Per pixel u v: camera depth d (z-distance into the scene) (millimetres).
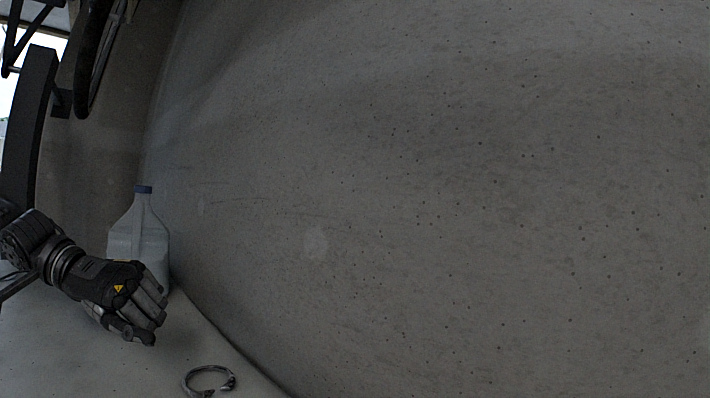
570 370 149
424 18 244
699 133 99
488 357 190
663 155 120
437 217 229
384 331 253
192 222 590
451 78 226
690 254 103
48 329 240
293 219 344
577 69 159
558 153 171
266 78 420
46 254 171
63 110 920
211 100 578
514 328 181
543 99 177
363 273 273
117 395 204
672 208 115
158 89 1202
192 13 980
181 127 733
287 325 344
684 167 108
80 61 341
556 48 168
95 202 1166
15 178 442
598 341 140
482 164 207
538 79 179
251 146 426
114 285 199
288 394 340
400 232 250
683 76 102
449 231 222
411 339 234
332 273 298
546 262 172
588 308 149
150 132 1170
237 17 560
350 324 279
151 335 194
